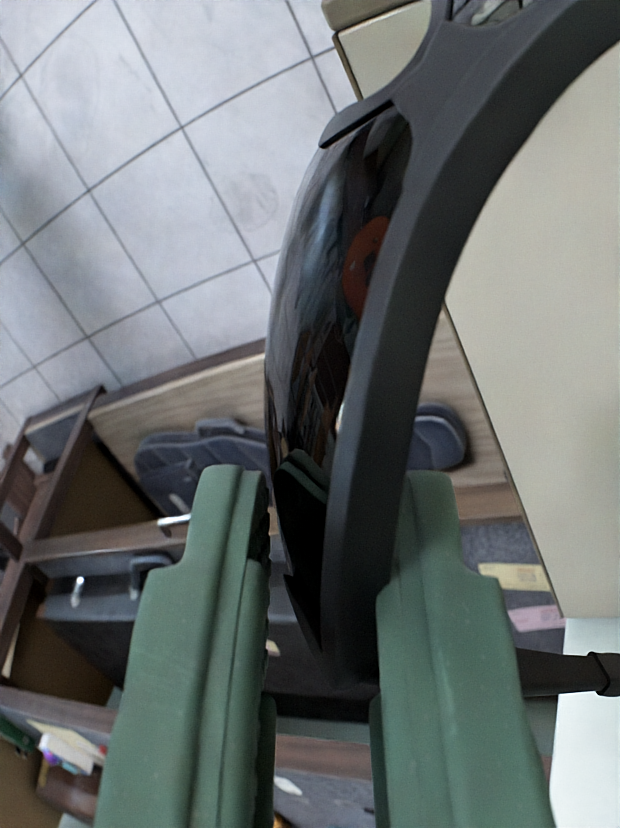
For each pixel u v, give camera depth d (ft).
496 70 0.199
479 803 0.220
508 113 0.208
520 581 3.435
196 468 5.004
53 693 4.802
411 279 0.226
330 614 0.294
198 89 3.039
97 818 0.185
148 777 0.199
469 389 4.255
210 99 3.097
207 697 0.231
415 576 0.296
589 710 1.304
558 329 0.817
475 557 3.337
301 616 0.340
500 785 0.227
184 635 0.244
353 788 2.771
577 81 0.561
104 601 4.123
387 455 0.254
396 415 0.248
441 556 0.306
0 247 3.928
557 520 1.121
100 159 3.384
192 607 0.254
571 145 0.619
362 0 0.514
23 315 4.536
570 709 1.317
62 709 3.426
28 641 4.564
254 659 0.253
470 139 0.208
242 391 4.559
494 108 0.204
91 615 4.120
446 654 0.264
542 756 2.431
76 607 4.228
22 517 6.375
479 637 0.274
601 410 0.912
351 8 0.521
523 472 1.042
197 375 4.534
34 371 5.108
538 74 0.201
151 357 4.860
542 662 0.518
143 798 0.194
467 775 0.227
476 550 3.288
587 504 1.075
